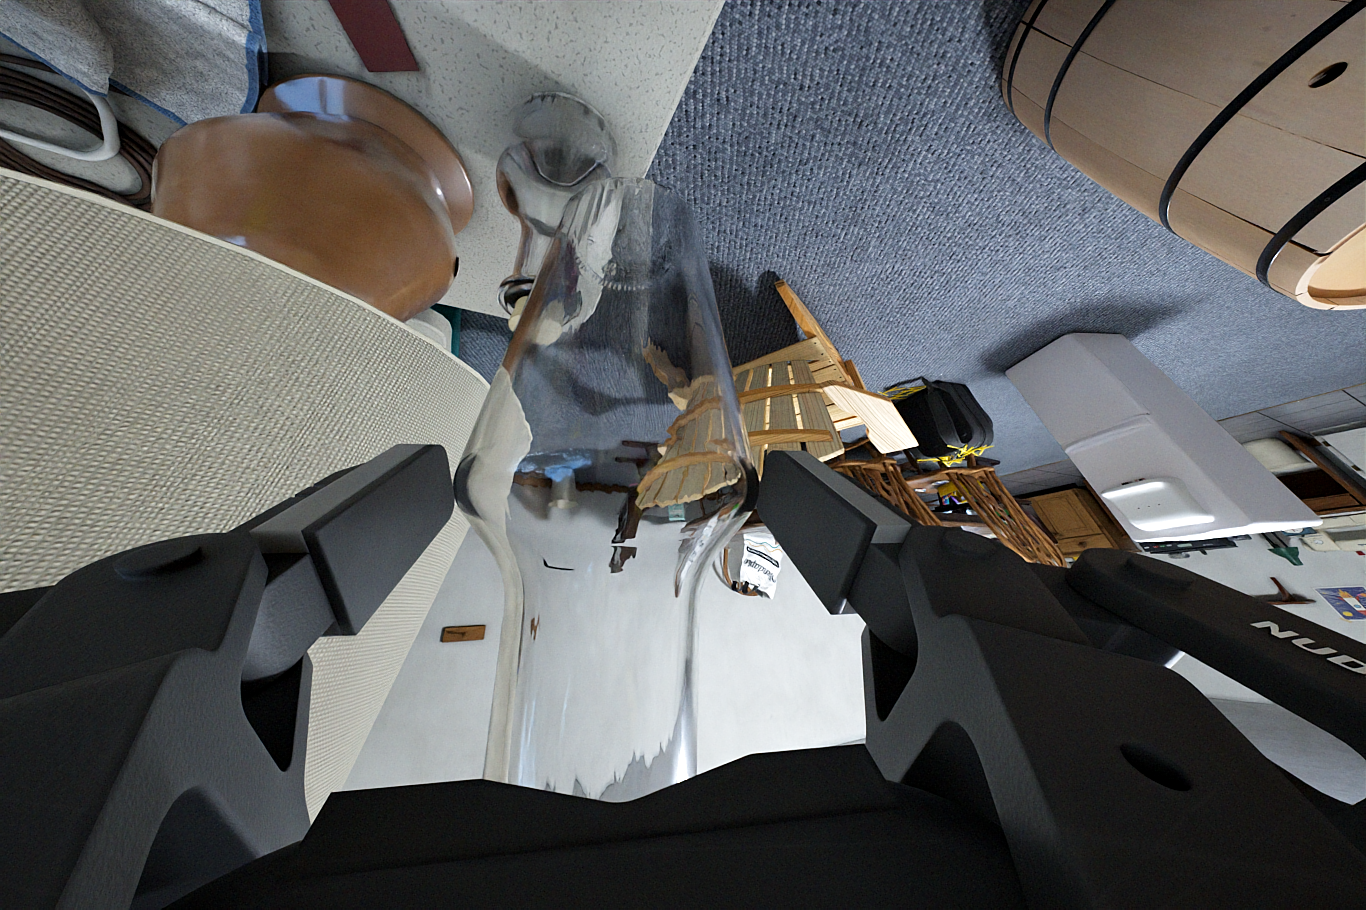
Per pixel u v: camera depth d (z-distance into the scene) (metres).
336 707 0.123
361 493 0.055
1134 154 0.586
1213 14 0.482
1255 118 0.455
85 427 0.086
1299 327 1.685
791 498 0.078
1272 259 0.486
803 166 0.954
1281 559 3.117
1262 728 2.563
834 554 0.063
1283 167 0.442
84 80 0.258
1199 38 0.492
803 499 0.073
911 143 0.918
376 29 0.255
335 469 0.121
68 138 0.305
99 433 0.087
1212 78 0.483
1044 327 1.595
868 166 0.962
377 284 0.239
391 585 0.062
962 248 1.206
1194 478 1.268
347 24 0.253
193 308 0.103
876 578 0.055
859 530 0.057
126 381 0.092
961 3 0.703
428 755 1.896
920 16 0.717
